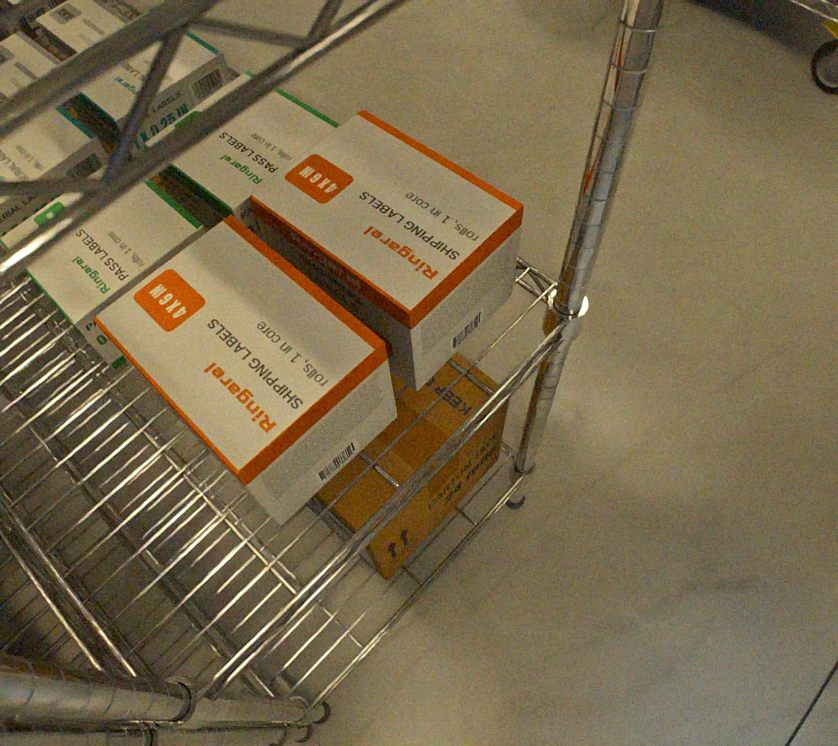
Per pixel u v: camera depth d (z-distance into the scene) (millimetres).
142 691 368
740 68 1528
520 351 1192
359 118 525
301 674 957
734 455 1081
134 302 451
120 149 148
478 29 1634
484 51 1591
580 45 1587
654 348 1182
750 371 1151
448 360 554
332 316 437
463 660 956
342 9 1702
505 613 984
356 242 465
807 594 971
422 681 945
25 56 729
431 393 748
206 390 416
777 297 1221
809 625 950
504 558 1023
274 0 1739
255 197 491
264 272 457
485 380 753
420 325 461
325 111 1515
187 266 463
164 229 533
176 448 1136
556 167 1398
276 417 405
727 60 1543
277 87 170
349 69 1582
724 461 1077
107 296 505
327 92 1546
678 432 1105
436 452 512
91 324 508
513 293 1252
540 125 1460
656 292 1238
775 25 1604
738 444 1089
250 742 647
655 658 943
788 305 1211
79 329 502
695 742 887
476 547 1033
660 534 1027
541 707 921
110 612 1010
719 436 1098
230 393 414
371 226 472
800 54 1547
